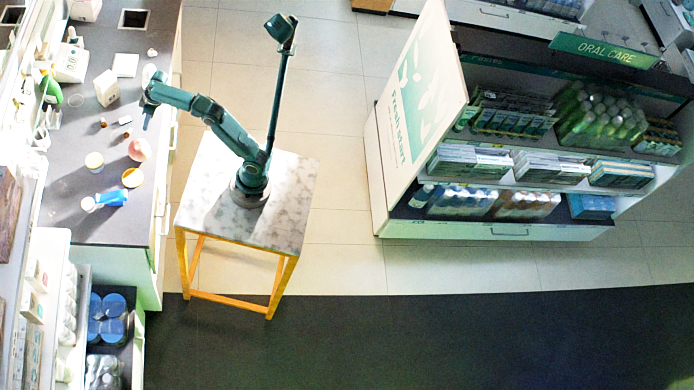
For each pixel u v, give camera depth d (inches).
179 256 77.79
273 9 140.12
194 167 71.92
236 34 132.66
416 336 107.35
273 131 69.61
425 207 106.82
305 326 102.58
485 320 112.94
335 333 103.44
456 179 95.26
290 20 64.43
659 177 104.27
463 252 119.55
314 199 116.17
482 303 114.70
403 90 98.66
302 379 97.54
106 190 67.30
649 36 188.88
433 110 84.53
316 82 131.62
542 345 113.50
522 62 81.38
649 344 121.01
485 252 121.06
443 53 81.30
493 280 118.13
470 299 114.43
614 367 115.41
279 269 101.11
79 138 69.62
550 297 119.91
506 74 86.59
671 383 117.29
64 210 64.42
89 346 73.35
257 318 100.87
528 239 120.88
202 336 96.45
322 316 104.41
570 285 122.97
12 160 60.71
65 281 58.78
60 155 67.69
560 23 153.98
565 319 118.16
